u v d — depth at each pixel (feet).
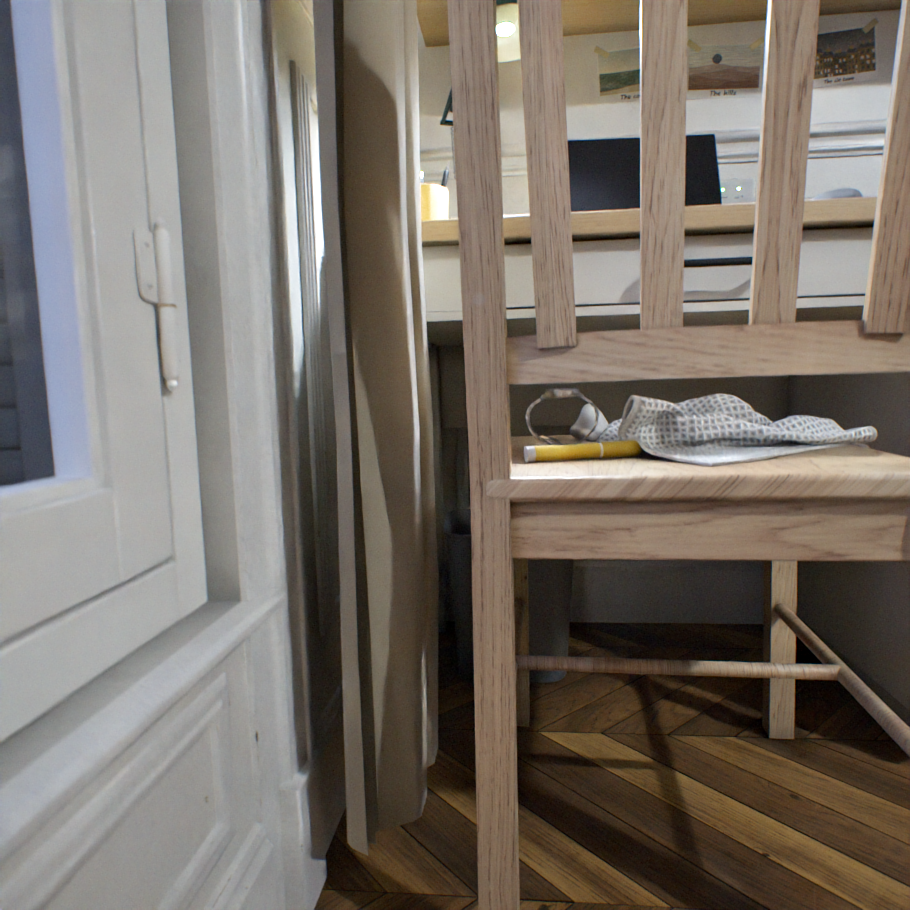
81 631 1.338
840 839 2.445
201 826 1.618
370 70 1.923
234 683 1.813
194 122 1.730
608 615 4.710
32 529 1.215
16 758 1.086
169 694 1.337
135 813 1.347
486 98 1.617
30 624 1.206
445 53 4.446
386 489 2.018
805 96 1.518
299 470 2.145
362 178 1.936
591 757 3.023
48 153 1.356
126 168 1.522
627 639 4.395
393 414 2.008
